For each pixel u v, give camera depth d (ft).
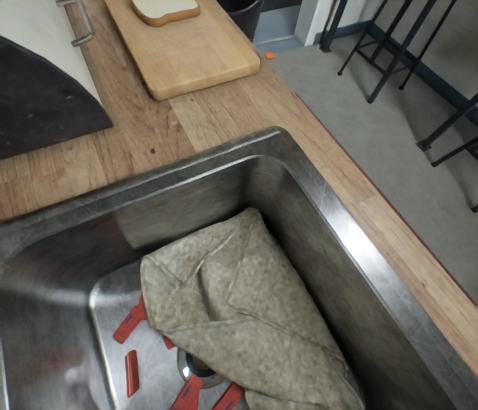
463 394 0.794
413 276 0.966
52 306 1.056
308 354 1.263
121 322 1.301
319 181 1.118
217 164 1.122
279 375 1.145
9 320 0.829
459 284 4.029
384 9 6.630
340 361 1.281
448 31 5.620
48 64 0.850
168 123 1.219
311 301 1.361
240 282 1.360
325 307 1.315
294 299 1.366
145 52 1.339
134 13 1.496
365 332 1.074
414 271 0.976
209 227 1.505
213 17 1.545
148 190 1.035
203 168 1.106
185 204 1.216
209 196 1.266
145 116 1.228
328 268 1.151
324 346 1.263
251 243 1.480
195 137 1.193
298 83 6.003
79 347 1.102
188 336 1.200
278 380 1.135
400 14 5.464
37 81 0.875
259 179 1.323
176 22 1.489
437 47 5.919
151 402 1.163
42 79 0.877
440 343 0.853
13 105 0.901
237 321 1.189
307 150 1.212
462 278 4.095
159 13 1.443
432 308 0.916
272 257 1.452
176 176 1.076
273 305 1.339
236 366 1.142
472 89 5.644
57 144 1.112
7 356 0.766
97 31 1.504
